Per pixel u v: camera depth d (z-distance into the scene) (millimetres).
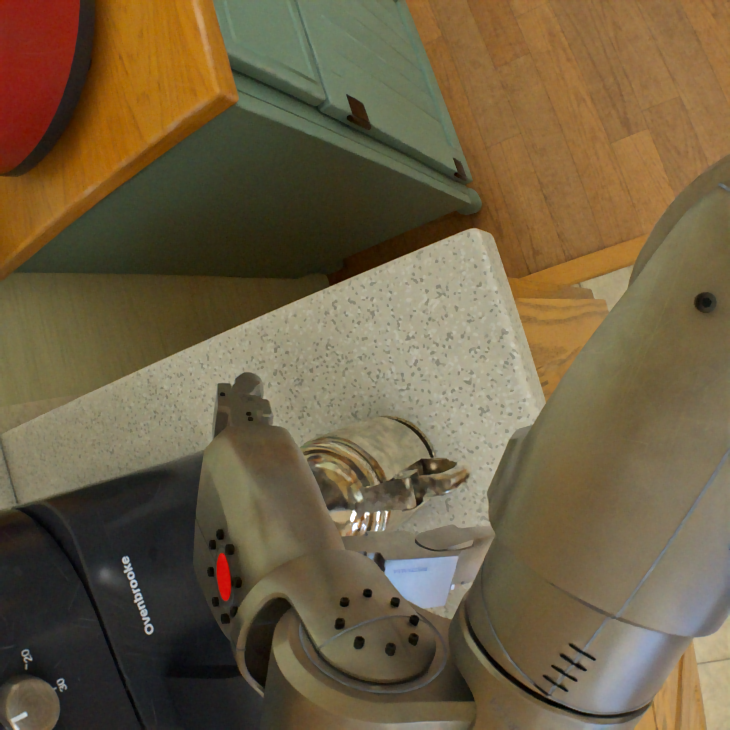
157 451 508
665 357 106
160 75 484
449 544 242
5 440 644
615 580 111
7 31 418
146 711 297
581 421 115
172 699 314
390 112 820
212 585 226
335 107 667
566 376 120
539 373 442
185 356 478
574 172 1162
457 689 146
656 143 1077
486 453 364
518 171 1218
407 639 155
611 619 116
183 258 931
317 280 1425
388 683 145
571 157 1161
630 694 121
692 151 1046
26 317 744
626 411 109
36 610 267
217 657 354
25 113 478
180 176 637
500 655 131
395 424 369
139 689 299
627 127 1100
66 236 686
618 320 113
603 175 1135
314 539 201
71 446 573
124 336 886
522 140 1205
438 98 1088
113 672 290
